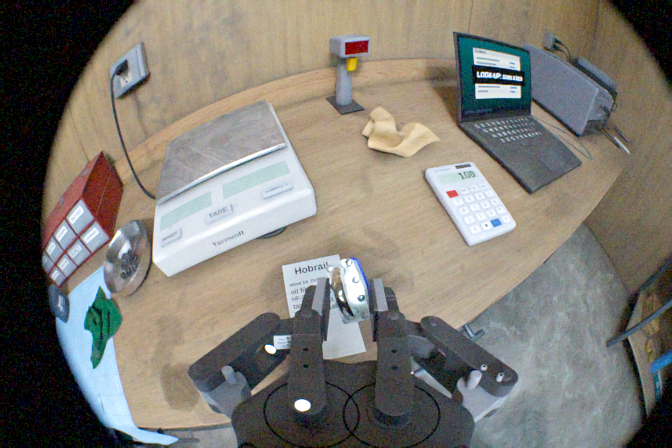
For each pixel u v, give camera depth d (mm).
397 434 61
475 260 349
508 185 444
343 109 557
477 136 504
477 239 355
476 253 356
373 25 509
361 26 500
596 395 820
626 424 500
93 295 240
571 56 857
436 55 665
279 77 526
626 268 1257
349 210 390
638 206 1036
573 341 1093
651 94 505
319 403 64
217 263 326
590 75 813
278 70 509
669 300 485
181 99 410
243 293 305
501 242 369
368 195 408
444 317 302
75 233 219
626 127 915
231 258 333
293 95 569
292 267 331
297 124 524
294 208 337
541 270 1387
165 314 268
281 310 297
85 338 175
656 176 770
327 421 64
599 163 572
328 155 461
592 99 490
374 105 581
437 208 400
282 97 558
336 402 74
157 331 249
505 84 523
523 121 585
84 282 246
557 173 464
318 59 536
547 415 840
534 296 1286
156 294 283
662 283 814
